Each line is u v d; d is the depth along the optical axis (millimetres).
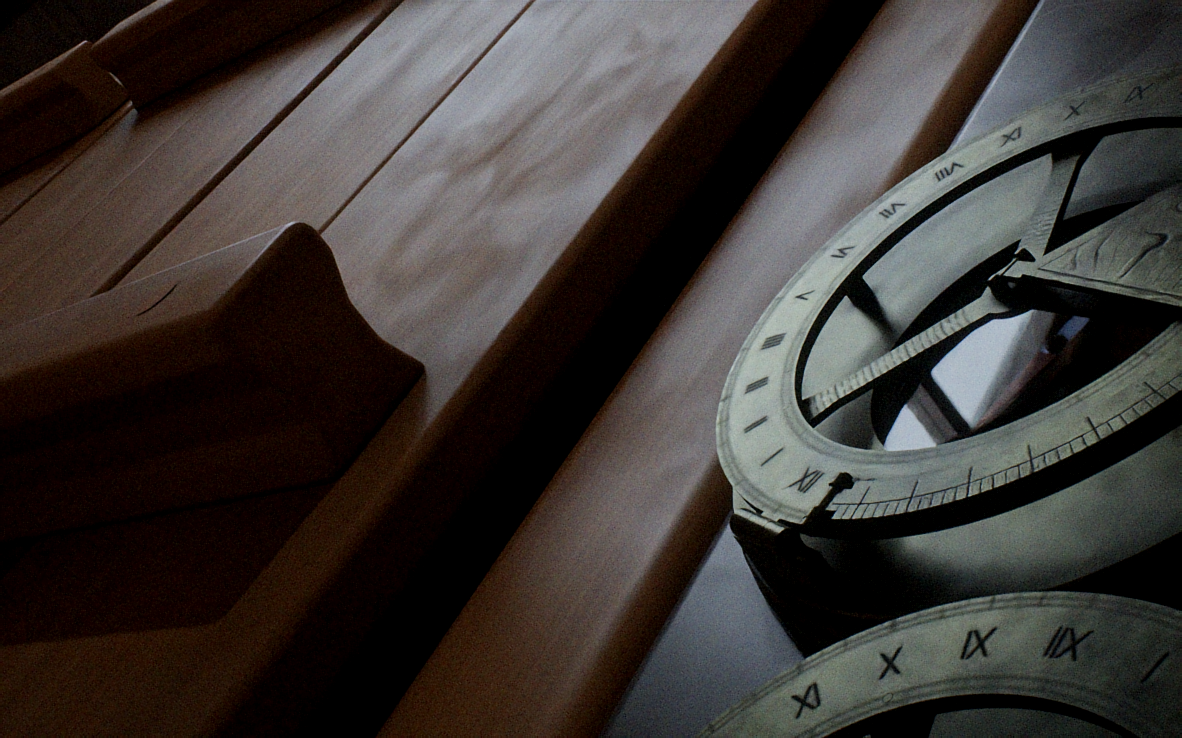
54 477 336
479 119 403
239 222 474
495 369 279
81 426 314
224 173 553
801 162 304
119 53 773
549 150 349
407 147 424
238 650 247
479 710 224
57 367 303
